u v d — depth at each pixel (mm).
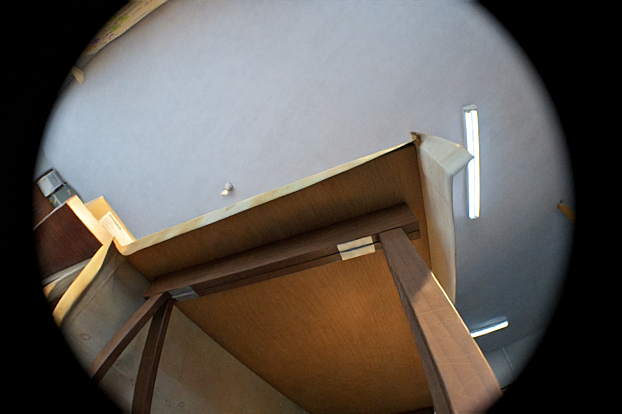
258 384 988
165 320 545
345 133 2073
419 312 261
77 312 457
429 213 503
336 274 634
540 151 2095
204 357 765
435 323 239
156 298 550
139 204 2489
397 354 887
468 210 2454
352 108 1959
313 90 1886
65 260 618
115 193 2414
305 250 498
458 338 213
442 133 2053
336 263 611
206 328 791
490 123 1982
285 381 1033
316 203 513
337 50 1724
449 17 1551
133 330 456
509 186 2325
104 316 503
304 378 1010
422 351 324
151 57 1725
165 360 620
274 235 563
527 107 1873
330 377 1003
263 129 2060
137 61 1734
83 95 1846
